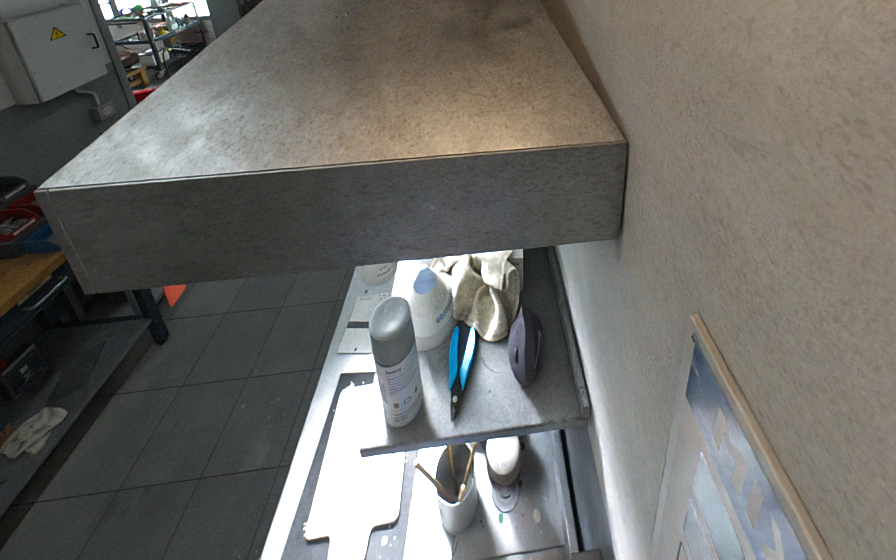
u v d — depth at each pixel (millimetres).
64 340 1639
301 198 333
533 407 567
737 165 203
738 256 206
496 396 581
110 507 1295
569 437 743
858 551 144
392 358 505
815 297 158
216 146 340
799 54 160
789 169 168
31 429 1330
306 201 335
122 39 4535
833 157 147
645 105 316
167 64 4648
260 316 1888
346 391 919
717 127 219
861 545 143
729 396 209
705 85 229
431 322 653
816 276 157
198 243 337
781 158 173
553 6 690
